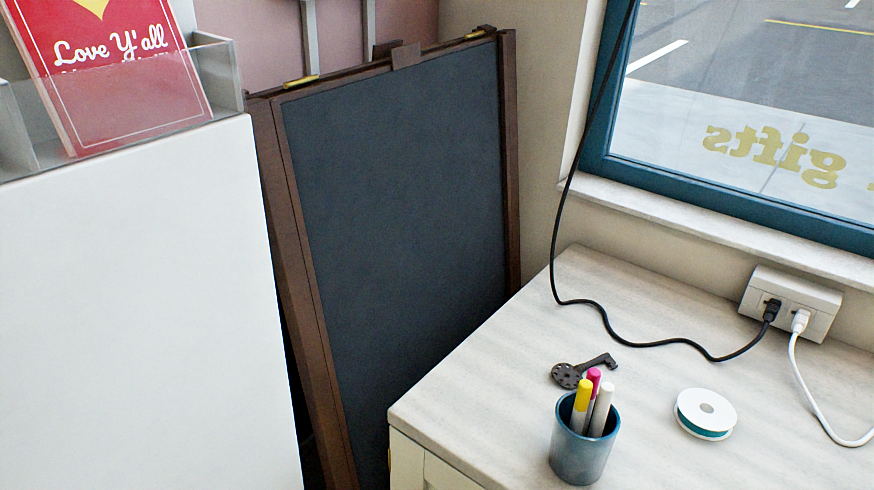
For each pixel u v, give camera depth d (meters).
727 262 0.947
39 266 0.394
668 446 0.707
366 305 0.818
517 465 0.677
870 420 0.753
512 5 0.997
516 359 0.831
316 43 0.873
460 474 0.699
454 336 1.029
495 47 0.935
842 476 0.678
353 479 0.865
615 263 1.055
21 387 0.413
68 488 0.473
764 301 0.899
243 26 0.778
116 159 0.411
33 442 0.435
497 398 0.766
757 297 0.898
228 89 0.485
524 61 1.027
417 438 0.726
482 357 0.832
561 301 0.935
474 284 1.045
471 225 0.994
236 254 0.529
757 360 0.844
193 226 0.482
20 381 0.411
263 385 0.623
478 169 0.973
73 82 0.397
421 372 0.969
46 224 0.388
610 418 0.651
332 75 0.713
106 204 0.416
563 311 0.930
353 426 0.854
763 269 0.903
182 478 0.574
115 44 0.417
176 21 0.452
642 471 0.676
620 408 0.757
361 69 0.750
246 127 0.490
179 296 0.495
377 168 0.775
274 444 0.675
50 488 0.460
